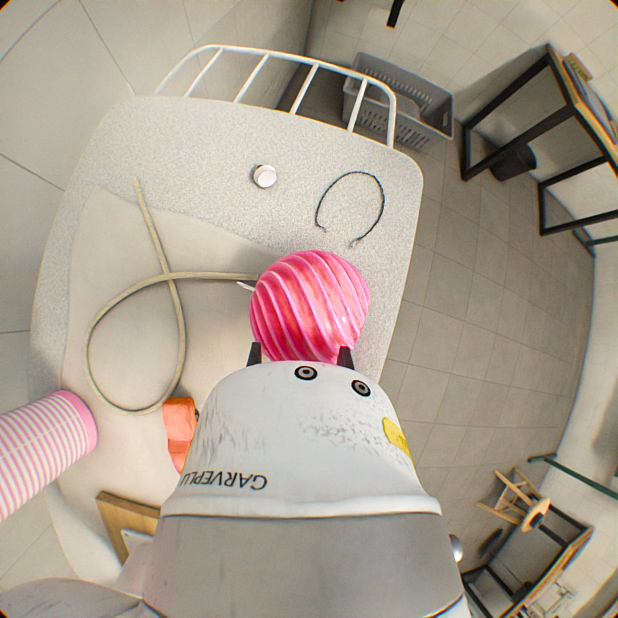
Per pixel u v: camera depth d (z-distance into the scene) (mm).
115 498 166
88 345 170
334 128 200
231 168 187
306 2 591
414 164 211
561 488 1180
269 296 127
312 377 74
